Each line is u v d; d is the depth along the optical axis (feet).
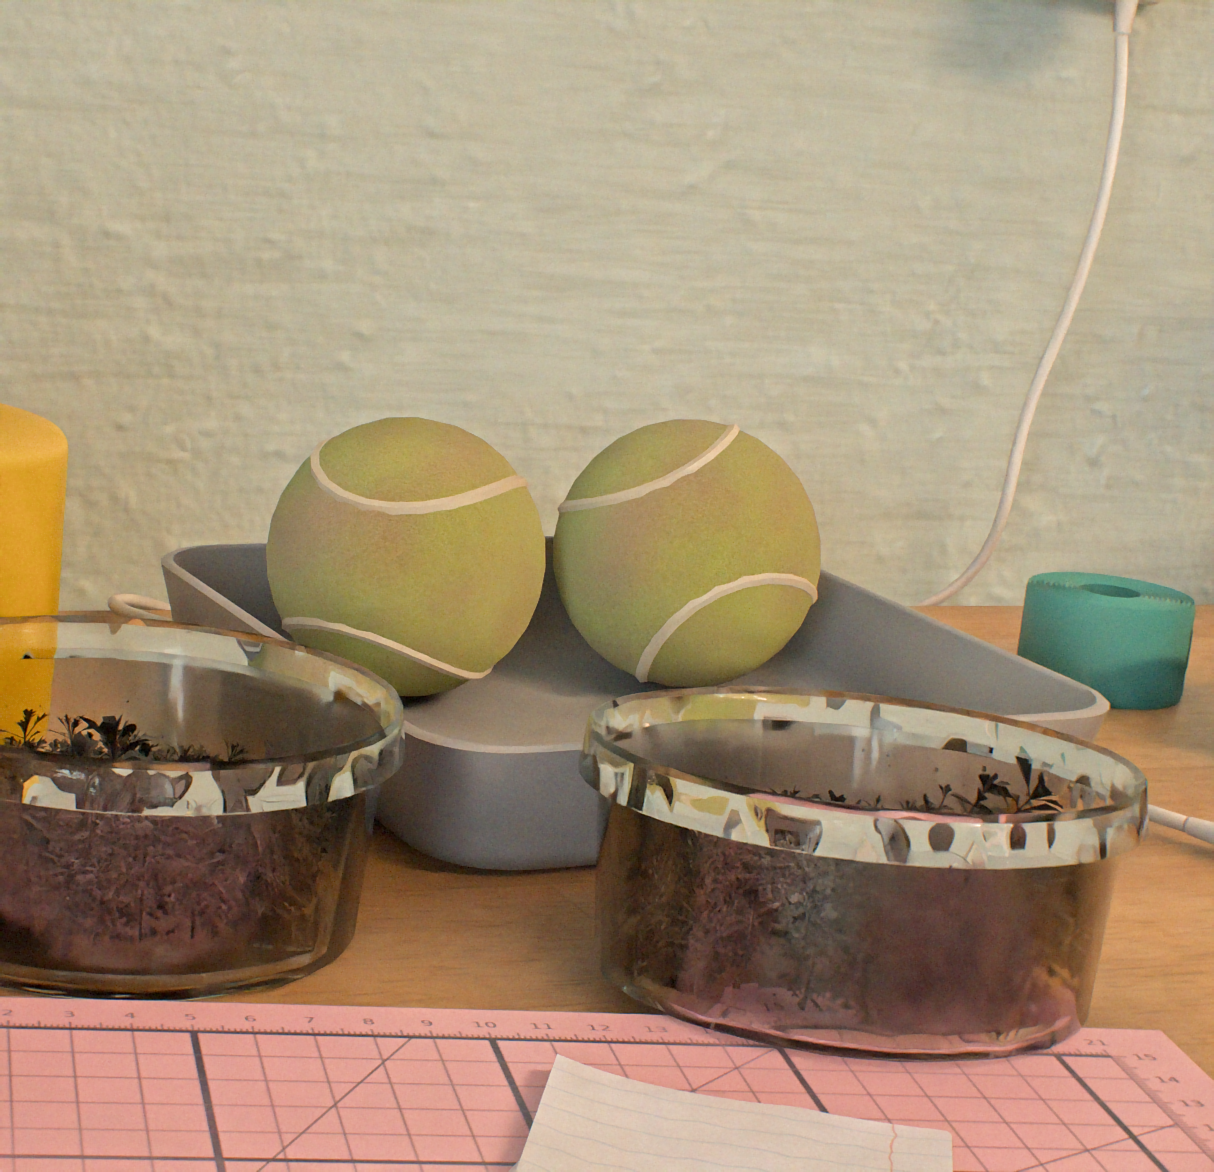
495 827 1.880
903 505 2.902
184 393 2.569
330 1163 1.420
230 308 2.567
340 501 2.158
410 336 2.642
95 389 2.536
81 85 2.464
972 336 2.884
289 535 2.185
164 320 2.545
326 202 2.578
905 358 2.859
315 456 2.206
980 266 2.867
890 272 2.828
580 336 2.711
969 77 2.808
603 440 2.748
